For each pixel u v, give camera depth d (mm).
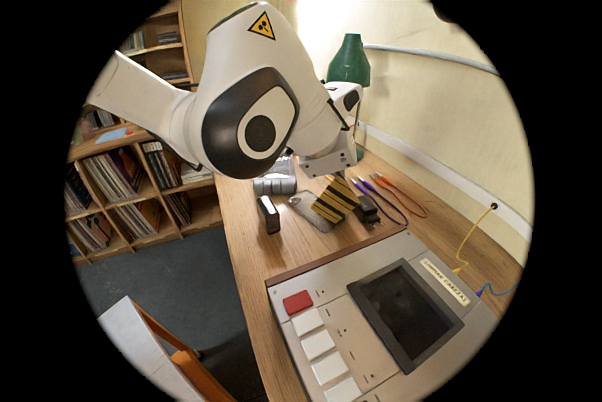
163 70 1121
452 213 511
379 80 655
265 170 211
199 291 1167
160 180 1184
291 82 203
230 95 164
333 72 547
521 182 354
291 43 189
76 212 1040
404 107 597
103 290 1107
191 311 1071
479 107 403
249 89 167
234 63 168
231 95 164
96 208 1086
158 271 1255
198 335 975
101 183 1040
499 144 384
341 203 401
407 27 497
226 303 1118
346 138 300
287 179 558
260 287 358
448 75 446
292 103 197
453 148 491
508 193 388
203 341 954
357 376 190
